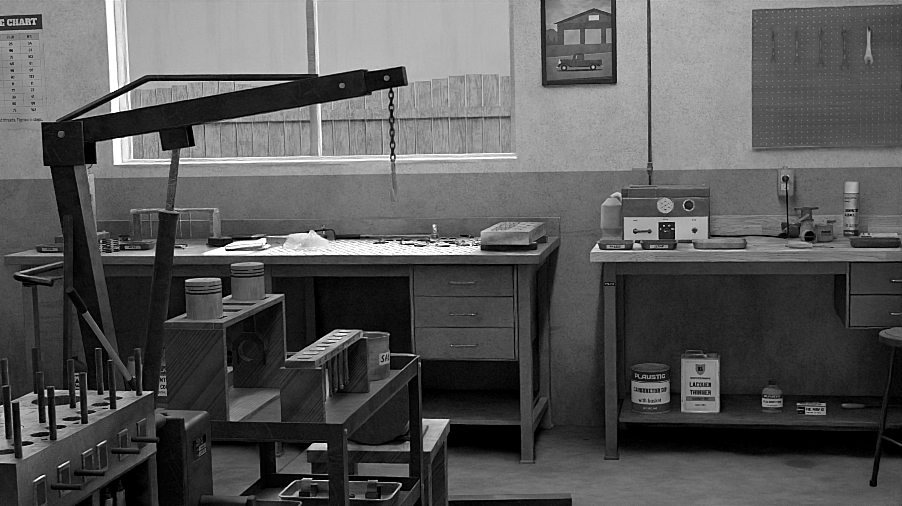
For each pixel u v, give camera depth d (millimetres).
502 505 4714
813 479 5557
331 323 6744
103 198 6890
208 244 6393
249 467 5949
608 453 5936
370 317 6704
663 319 6443
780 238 6140
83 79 6838
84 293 4469
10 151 6954
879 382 6293
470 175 6534
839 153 6211
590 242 6465
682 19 6271
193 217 6814
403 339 6686
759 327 6365
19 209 6981
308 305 6672
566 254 6492
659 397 6017
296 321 6777
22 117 6918
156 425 2344
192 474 2511
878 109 6136
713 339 6410
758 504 5235
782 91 6203
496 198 6523
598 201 6436
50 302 7008
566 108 6414
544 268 6438
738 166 6300
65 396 2276
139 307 6921
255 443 6372
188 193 6804
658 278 6425
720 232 6321
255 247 6143
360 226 6633
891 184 6185
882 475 5591
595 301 6492
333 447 3000
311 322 6679
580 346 6530
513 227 6044
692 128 6318
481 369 6631
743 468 5746
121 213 6882
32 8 6845
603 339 6506
